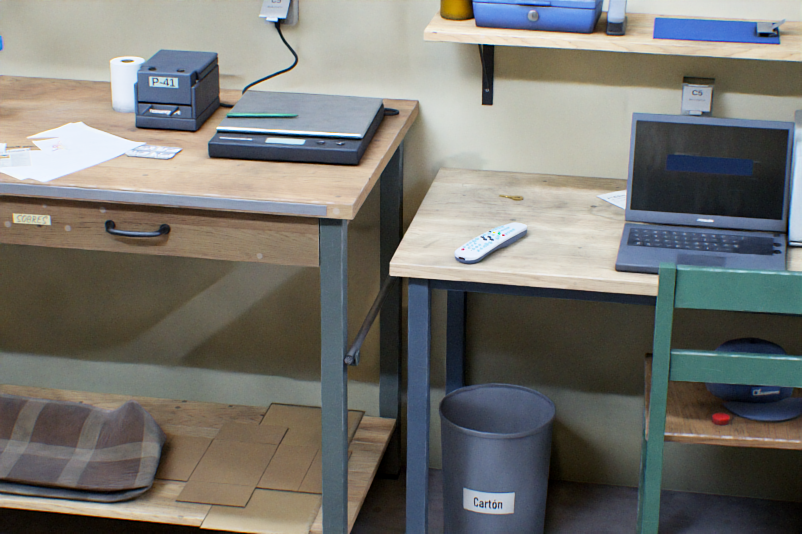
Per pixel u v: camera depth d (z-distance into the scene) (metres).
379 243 4.270
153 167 3.674
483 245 3.647
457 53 4.079
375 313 3.856
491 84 4.084
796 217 3.696
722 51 3.720
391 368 4.294
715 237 3.718
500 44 3.795
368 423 4.308
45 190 3.587
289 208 3.511
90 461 4.032
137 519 3.915
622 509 4.272
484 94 4.095
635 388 4.286
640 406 4.299
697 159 3.764
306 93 4.167
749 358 3.504
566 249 3.701
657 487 3.624
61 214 3.643
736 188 3.755
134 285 4.418
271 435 4.237
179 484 4.026
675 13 3.964
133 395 4.524
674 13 3.964
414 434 3.793
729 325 4.191
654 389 3.541
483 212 3.897
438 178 4.098
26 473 3.994
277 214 3.522
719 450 4.304
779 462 4.288
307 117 3.832
